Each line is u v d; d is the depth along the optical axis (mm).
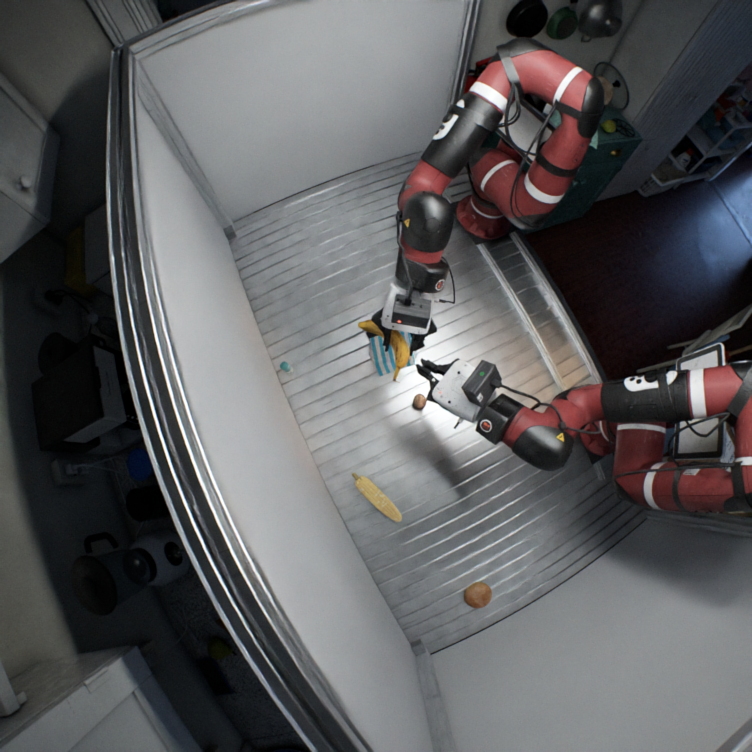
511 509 1046
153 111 631
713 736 258
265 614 257
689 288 2097
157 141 646
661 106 1191
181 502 276
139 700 351
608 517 1031
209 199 1045
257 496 496
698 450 576
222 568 273
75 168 809
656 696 384
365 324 848
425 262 647
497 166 834
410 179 682
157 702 379
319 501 876
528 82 497
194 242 731
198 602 878
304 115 929
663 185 1991
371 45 753
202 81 654
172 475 281
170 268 517
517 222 878
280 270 1206
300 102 872
